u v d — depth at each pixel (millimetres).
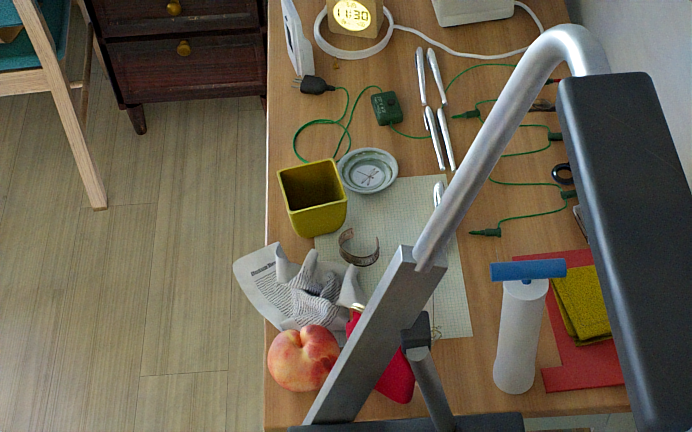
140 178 2570
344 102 1680
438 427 1102
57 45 2190
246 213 2476
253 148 2615
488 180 1554
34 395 2185
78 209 2515
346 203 1433
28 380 2210
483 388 1326
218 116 2697
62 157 2632
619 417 1390
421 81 1686
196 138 2649
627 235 558
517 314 1182
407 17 1810
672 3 1306
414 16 1810
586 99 626
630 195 576
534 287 1162
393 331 999
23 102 2773
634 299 531
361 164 1578
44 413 2156
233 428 2107
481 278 1437
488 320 1392
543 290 1160
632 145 600
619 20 1565
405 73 1717
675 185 578
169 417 2132
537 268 1141
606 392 1312
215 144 2632
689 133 1273
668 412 489
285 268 1406
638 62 1476
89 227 2476
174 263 2390
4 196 2557
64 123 2302
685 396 494
